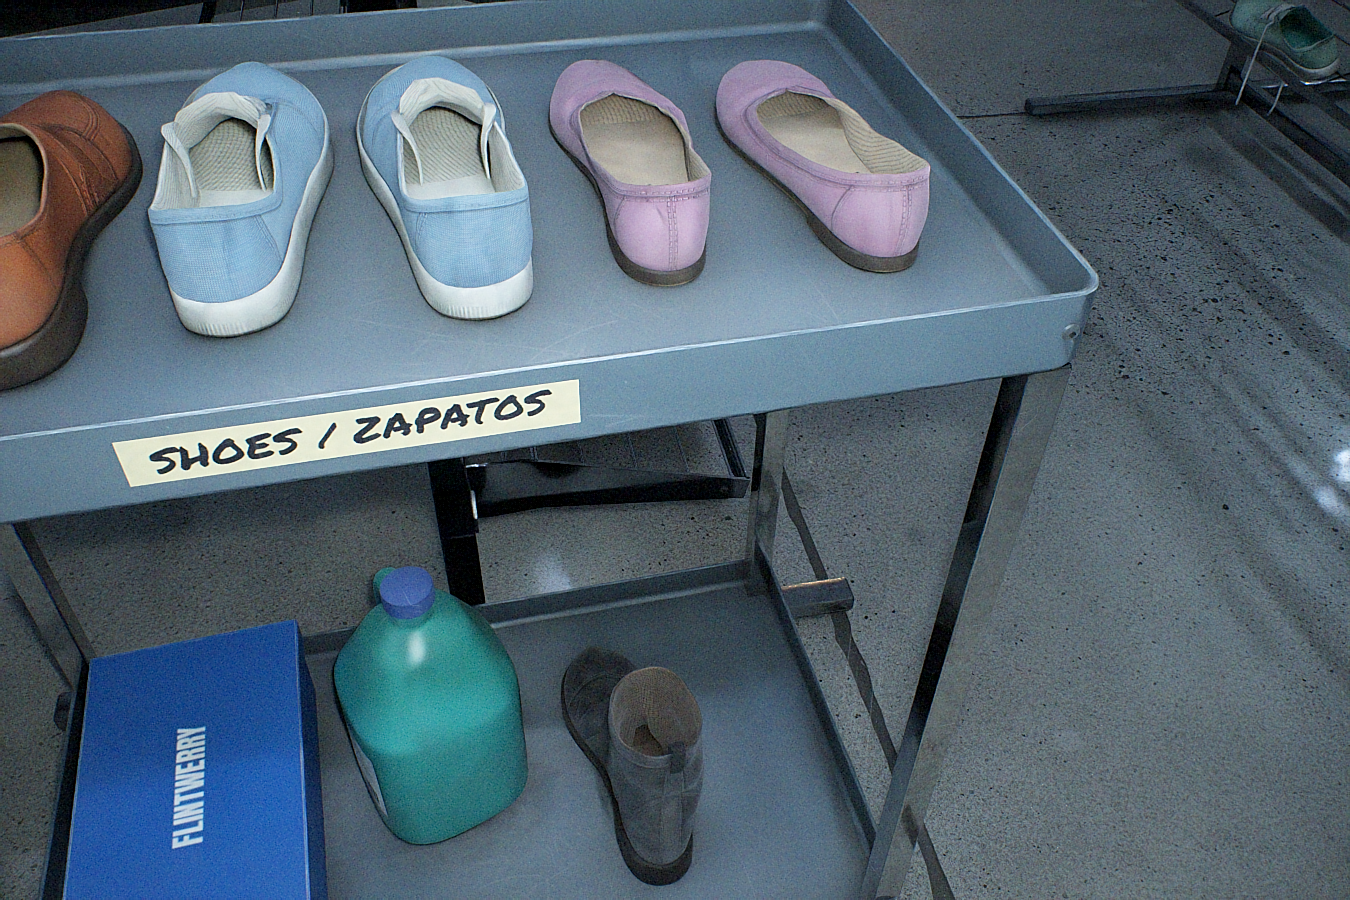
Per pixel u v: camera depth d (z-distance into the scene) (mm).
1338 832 1266
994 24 2900
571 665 1187
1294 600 1512
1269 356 1903
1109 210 2239
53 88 775
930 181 710
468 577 1286
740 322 597
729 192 695
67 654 1102
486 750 1007
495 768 1033
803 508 1618
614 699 988
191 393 546
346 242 645
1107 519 1615
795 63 832
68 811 1080
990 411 1783
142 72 785
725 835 1085
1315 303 2019
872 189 601
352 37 803
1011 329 566
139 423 480
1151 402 1808
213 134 704
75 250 596
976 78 2665
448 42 822
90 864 931
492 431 529
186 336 578
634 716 1028
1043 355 584
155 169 700
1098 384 1838
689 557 1545
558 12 827
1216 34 2884
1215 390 1834
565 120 718
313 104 701
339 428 506
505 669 1000
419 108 614
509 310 590
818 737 1167
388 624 949
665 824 976
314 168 662
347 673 983
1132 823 1269
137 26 2777
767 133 689
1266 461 1712
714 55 839
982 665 1423
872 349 552
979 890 1208
